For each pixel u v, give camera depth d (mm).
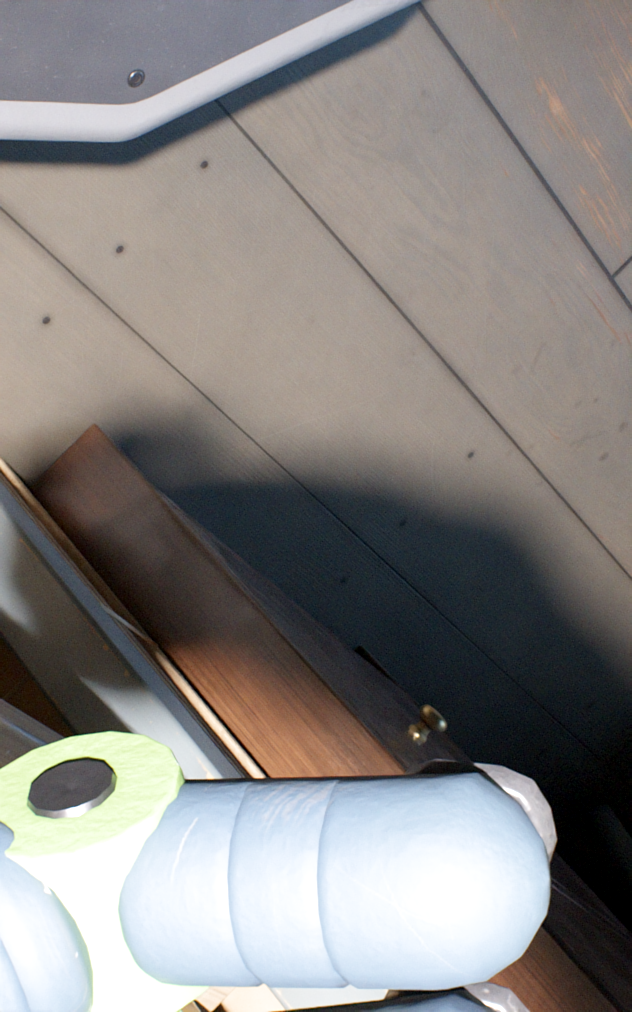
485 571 1705
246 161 1300
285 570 1559
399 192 1392
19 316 1271
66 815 136
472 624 1739
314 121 1312
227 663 1230
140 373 1357
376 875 128
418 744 1345
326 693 1190
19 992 132
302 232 1364
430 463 1581
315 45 927
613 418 1680
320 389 1464
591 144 1471
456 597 1703
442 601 1695
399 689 1606
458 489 1620
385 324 1462
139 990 138
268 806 133
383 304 1449
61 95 861
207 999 935
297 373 1441
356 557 1598
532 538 1715
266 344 1407
